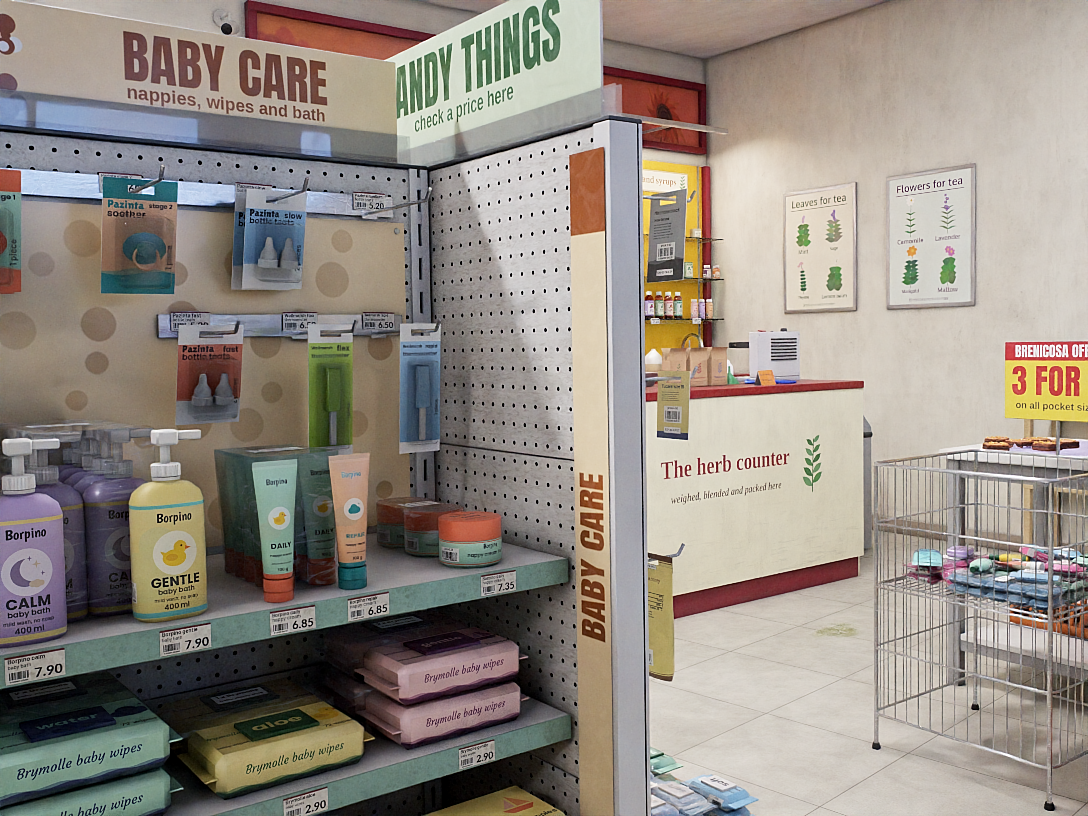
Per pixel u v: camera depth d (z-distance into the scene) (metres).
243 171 1.402
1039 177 5.257
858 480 4.902
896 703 2.934
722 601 4.408
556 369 1.338
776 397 4.546
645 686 1.289
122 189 1.220
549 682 1.380
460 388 1.525
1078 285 5.126
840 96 6.195
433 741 1.245
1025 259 5.334
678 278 1.388
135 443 1.329
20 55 1.249
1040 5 5.215
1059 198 5.181
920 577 2.820
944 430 5.744
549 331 1.346
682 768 2.763
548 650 1.379
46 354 1.264
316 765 1.152
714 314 7.093
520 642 1.430
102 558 1.068
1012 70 5.345
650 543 4.134
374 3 5.602
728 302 6.986
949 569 2.801
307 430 1.466
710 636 3.988
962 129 5.580
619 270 1.244
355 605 1.149
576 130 1.289
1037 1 5.226
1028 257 5.321
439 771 1.220
